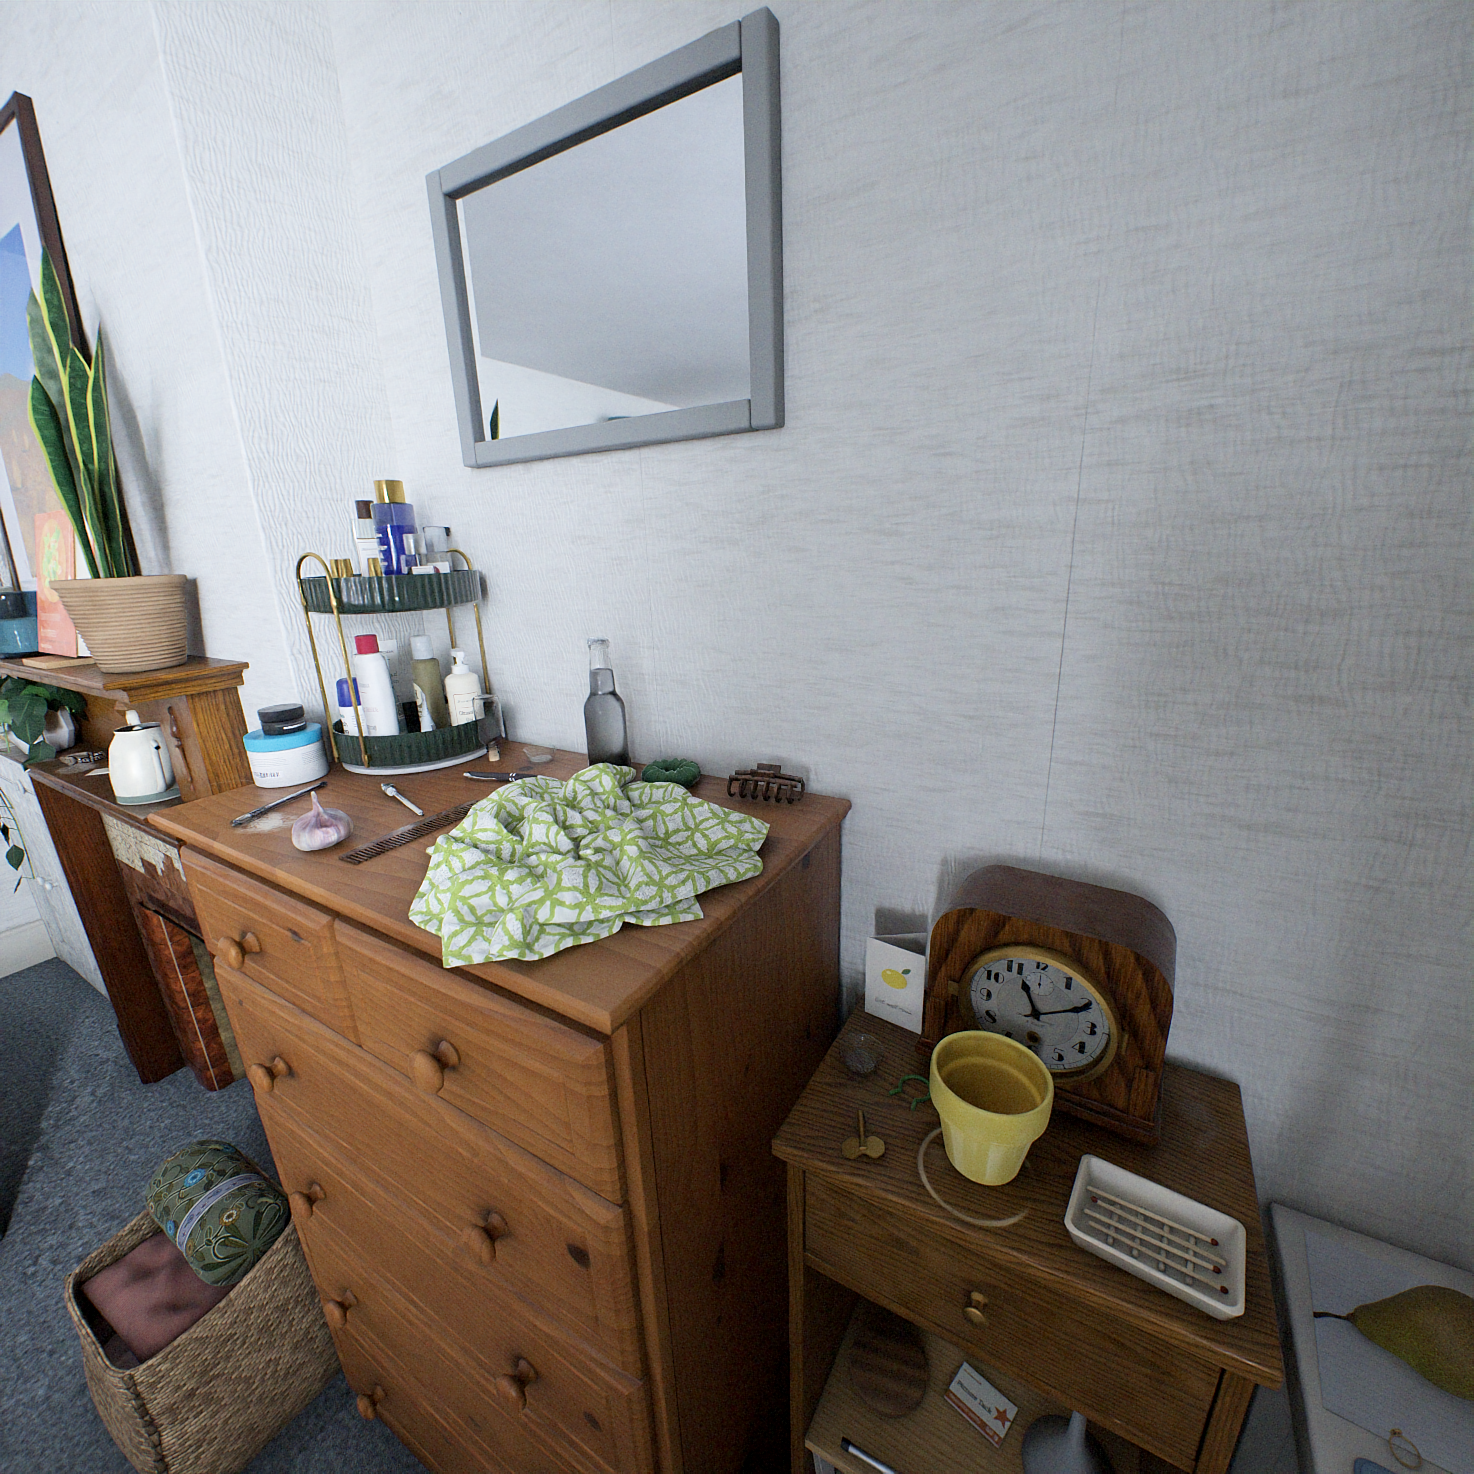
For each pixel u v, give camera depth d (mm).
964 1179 585
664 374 799
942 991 684
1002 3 557
